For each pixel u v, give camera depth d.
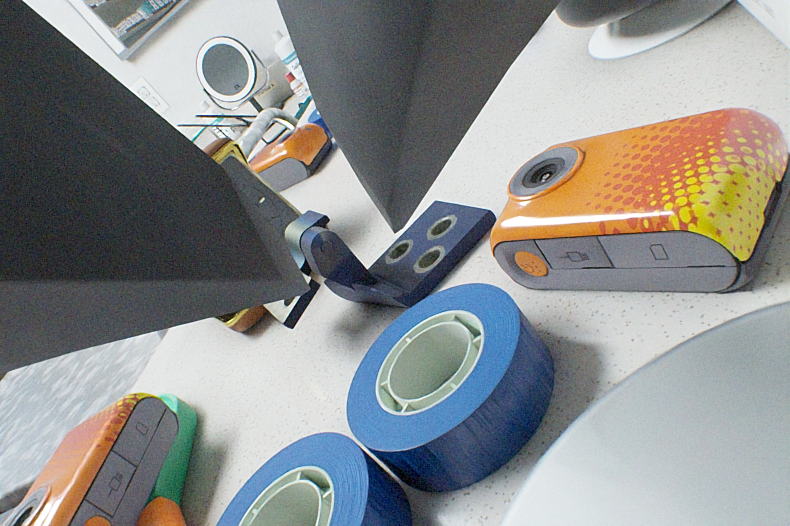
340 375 0.227
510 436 0.148
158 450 0.234
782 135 0.153
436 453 0.146
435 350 0.182
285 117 0.989
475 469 0.149
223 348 0.317
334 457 0.162
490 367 0.149
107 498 0.207
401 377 0.177
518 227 0.176
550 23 0.371
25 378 1.289
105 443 0.217
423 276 0.229
